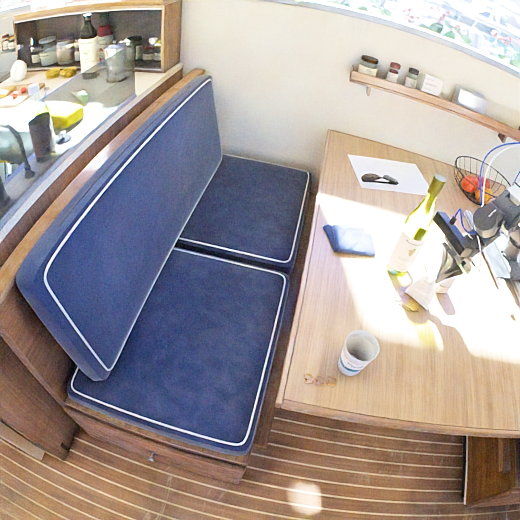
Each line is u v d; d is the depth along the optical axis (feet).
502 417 2.271
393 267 3.095
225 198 4.883
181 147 3.962
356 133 4.993
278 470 4.054
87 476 3.650
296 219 4.732
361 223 3.571
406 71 4.122
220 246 4.286
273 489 3.880
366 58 3.936
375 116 4.725
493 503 3.256
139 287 3.454
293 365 2.493
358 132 4.973
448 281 2.922
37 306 2.178
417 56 3.922
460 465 4.119
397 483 3.975
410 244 2.854
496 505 3.402
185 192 4.266
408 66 4.062
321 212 3.610
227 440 2.835
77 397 2.903
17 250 2.223
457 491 3.850
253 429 2.943
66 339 2.465
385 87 4.064
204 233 4.388
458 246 2.334
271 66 4.534
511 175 4.691
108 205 2.772
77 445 3.895
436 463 4.157
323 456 4.216
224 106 5.130
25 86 3.967
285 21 4.014
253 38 4.275
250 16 4.043
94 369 2.806
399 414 2.291
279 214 4.753
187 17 4.170
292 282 4.474
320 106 4.823
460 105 3.933
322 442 4.345
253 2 3.887
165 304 3.680
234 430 2.898
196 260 4.096
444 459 4.194
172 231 4.040
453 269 2.715
